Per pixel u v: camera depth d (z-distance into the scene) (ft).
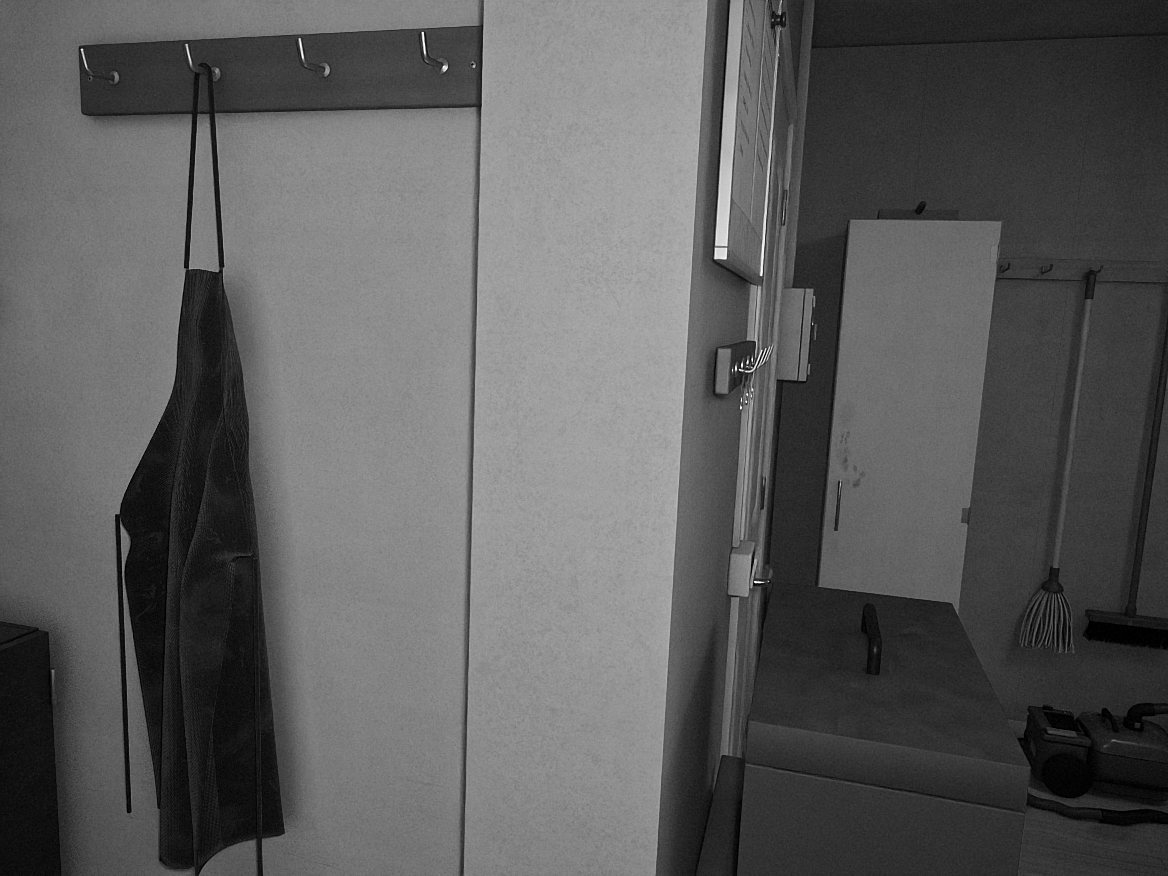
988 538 10.109
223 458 3.471
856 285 8.766
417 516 3.638
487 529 2.656
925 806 2.534
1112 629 9.722
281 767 4.004
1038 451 9.841
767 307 6.372
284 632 3.900
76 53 3.793
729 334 3.565
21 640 4.066
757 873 2.704
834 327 10.265
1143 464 9.569
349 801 3.926
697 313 2.572
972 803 2.503
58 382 4.061
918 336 8.671
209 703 3.463
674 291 2.404
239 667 3.749
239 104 3.543
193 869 4.232
